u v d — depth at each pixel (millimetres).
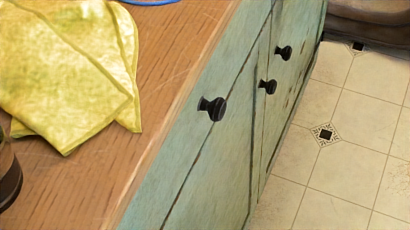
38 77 440
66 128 422
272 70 889
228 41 585
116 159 417
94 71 440
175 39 485
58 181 410
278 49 851
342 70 1542
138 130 427
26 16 471
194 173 622
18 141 432
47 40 455
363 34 1548
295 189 1340
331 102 1481
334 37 1614
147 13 505
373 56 1564
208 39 483
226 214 939
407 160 1366
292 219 1296
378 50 1576
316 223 1286
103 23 480
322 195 1326
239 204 1040
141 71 466
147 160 424
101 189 403
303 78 1327
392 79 1513
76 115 432
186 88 459
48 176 413
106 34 477
